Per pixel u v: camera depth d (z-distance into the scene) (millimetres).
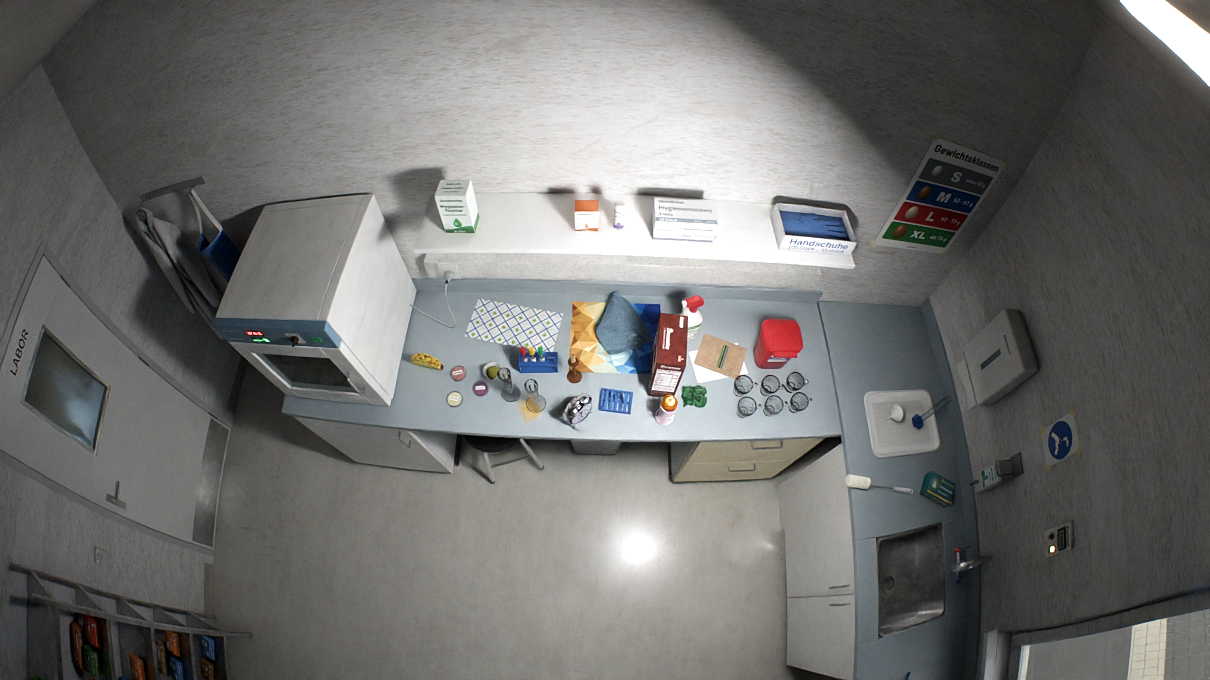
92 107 803
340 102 1214
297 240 1442
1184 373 462
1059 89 892
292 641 1915
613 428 1808
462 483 2539
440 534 2384
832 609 1655
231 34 879
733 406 1864
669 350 1658
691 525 2468
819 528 1940
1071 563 842
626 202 1591
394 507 2437
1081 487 911
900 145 1320
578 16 1045
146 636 950
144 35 698
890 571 1685
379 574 2229
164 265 1587
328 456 2550
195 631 1341
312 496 2412
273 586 2078
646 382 1906
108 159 1083
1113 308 839
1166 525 415
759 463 2185
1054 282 1170
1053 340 1179
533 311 2046
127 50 702
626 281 2050
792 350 1778
